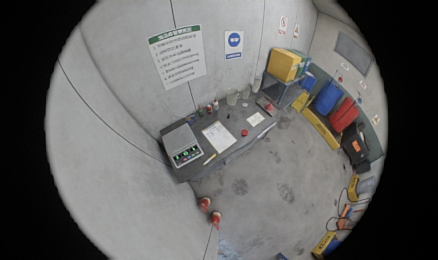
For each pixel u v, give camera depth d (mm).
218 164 1180
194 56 730
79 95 158
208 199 1197
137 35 357
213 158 908
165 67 666
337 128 1418
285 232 786
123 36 295
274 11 571
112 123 424
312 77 1783
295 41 1140
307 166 1421
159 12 313
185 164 882
